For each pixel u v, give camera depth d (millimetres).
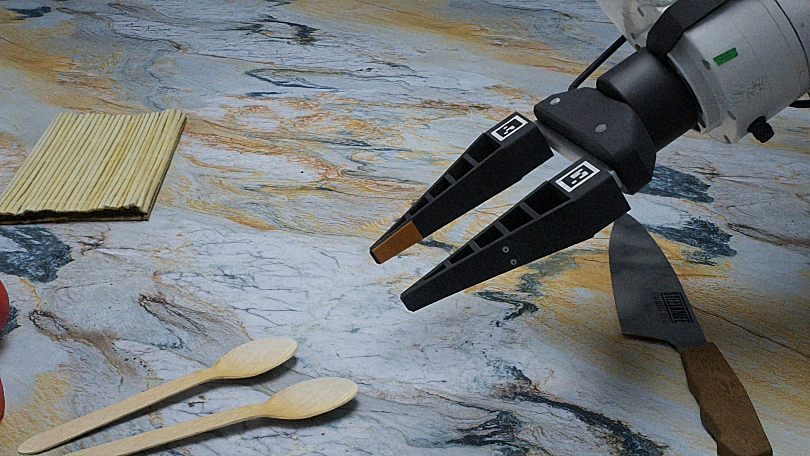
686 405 612
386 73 1223
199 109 1120
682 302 710
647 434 588
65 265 793
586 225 564
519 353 668
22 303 741
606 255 789
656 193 892
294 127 1062
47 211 867
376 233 833
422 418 607
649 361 656
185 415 614
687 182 912
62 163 959
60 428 599
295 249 810
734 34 586
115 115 1108
